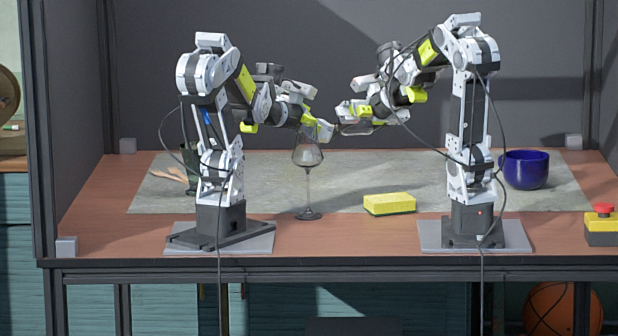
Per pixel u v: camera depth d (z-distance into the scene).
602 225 3.106
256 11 3.904
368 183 3.630
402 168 3.767
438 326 4.323
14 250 4.285
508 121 3.956
